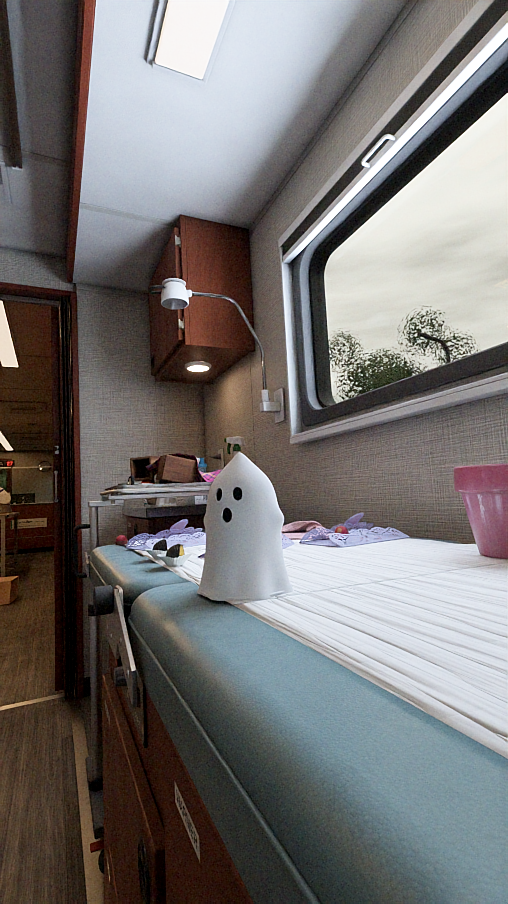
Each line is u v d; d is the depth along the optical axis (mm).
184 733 304
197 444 2481
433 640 300
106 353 2333
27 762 1621
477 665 256
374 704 221
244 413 1981
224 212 1795
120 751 741
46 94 1419
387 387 1125
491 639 297
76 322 2277
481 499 609
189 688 296
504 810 148
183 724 306
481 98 939
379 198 1234
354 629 331
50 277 2299
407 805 152
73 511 2305
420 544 799
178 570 641
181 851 389
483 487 597
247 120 1366
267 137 1434
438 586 458
